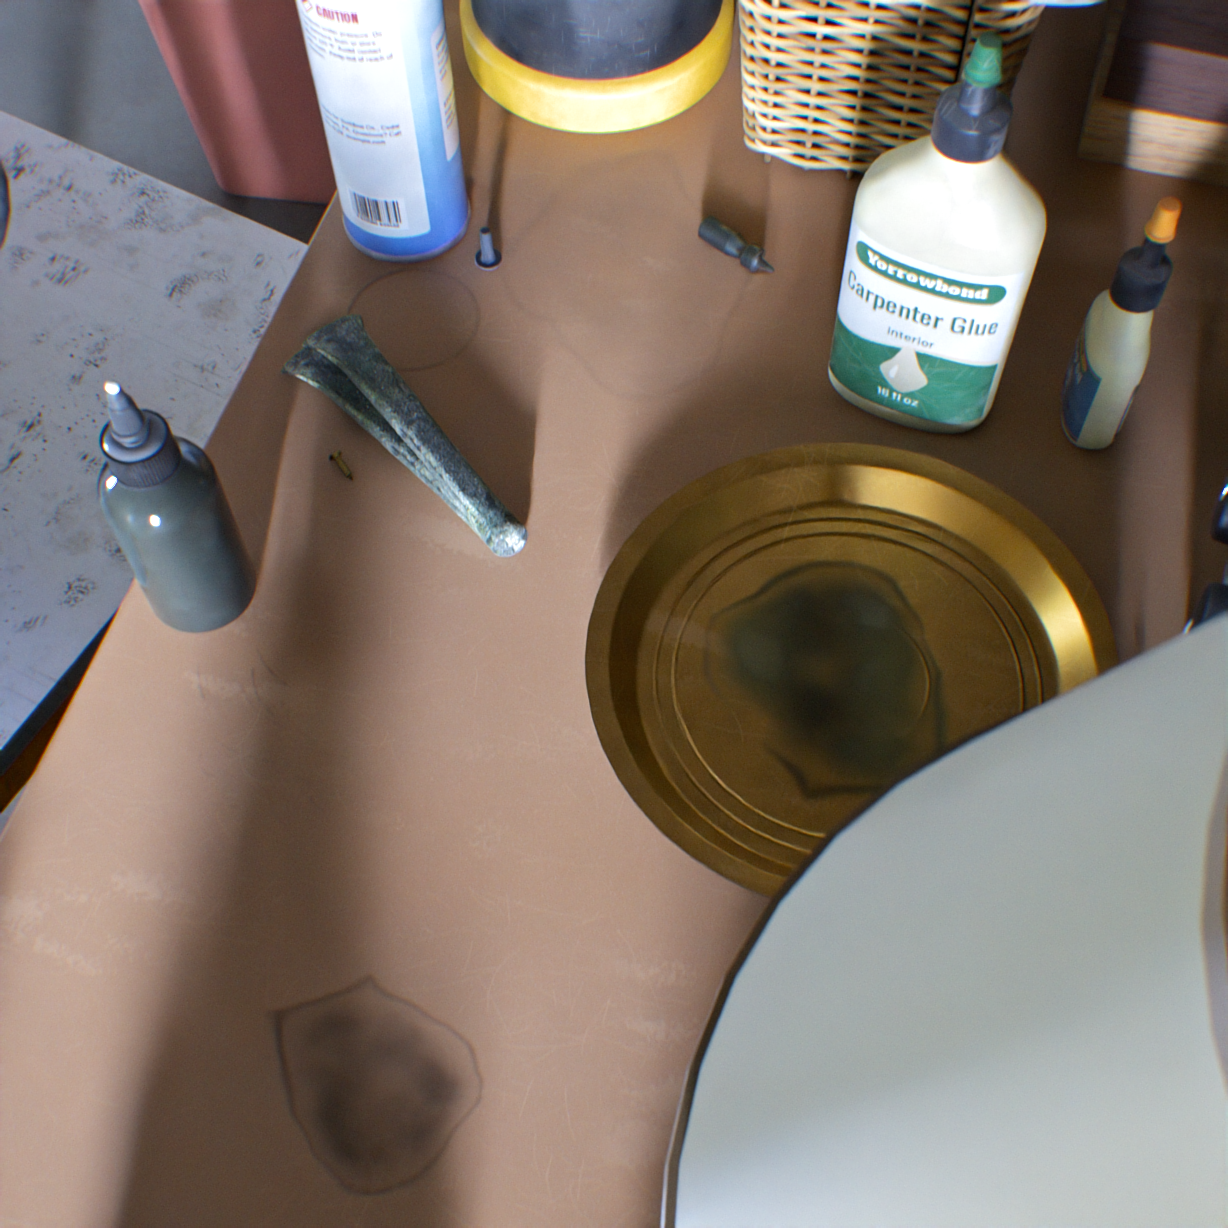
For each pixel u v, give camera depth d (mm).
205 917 641
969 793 263
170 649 702
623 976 628
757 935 331
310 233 1956
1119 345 699
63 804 665
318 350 765
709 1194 289
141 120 2055
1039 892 205
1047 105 869
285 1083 608
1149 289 676
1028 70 883
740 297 802
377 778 671
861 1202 230
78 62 2109
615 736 660
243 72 1791
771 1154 265
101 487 636
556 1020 619
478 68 865
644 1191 587
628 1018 620
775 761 672
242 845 656
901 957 241
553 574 721
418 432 732
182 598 677
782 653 697
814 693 687
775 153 835
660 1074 609
